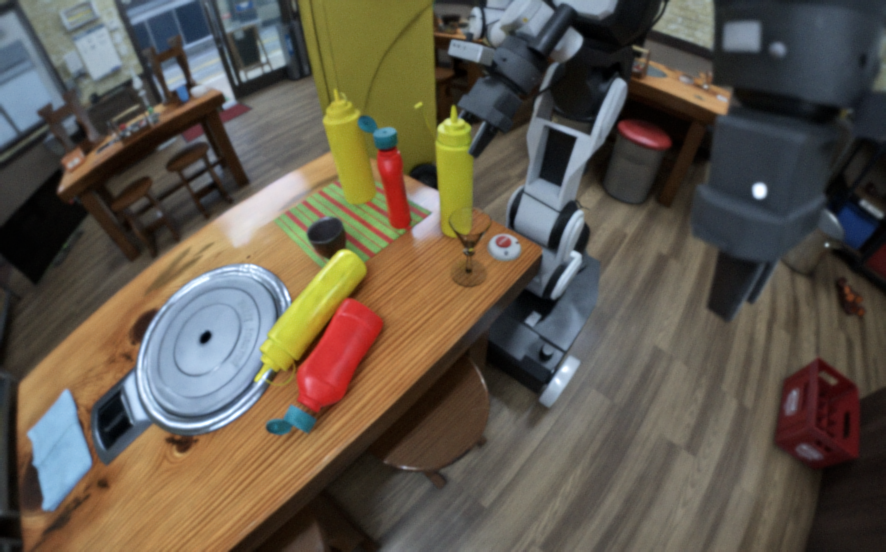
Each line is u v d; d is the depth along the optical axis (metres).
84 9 1.524
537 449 1.029
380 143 0.546
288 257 0.650
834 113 0.085
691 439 0.987
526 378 1.069
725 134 0.125
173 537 0.298
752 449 0.912
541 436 1.058
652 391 1.130
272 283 0.598
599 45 0.520
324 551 0.511
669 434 1.013
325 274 0.527
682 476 0.905
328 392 0.424
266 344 0.451
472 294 0.580
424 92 1.475
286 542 0.513
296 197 0.787
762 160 0.110
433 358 0.504
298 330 0.471
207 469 0.374
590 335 1.309
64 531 0.251
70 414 0.379
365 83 1.371
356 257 0.558
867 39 0.056
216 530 0.318
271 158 2.366
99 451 0.355
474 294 0.580
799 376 0.963
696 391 1.107
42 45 1.399
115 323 0.538
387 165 0.574
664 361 1.207
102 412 0.414
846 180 1.348
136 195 1.420
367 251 0.651
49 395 0.405
